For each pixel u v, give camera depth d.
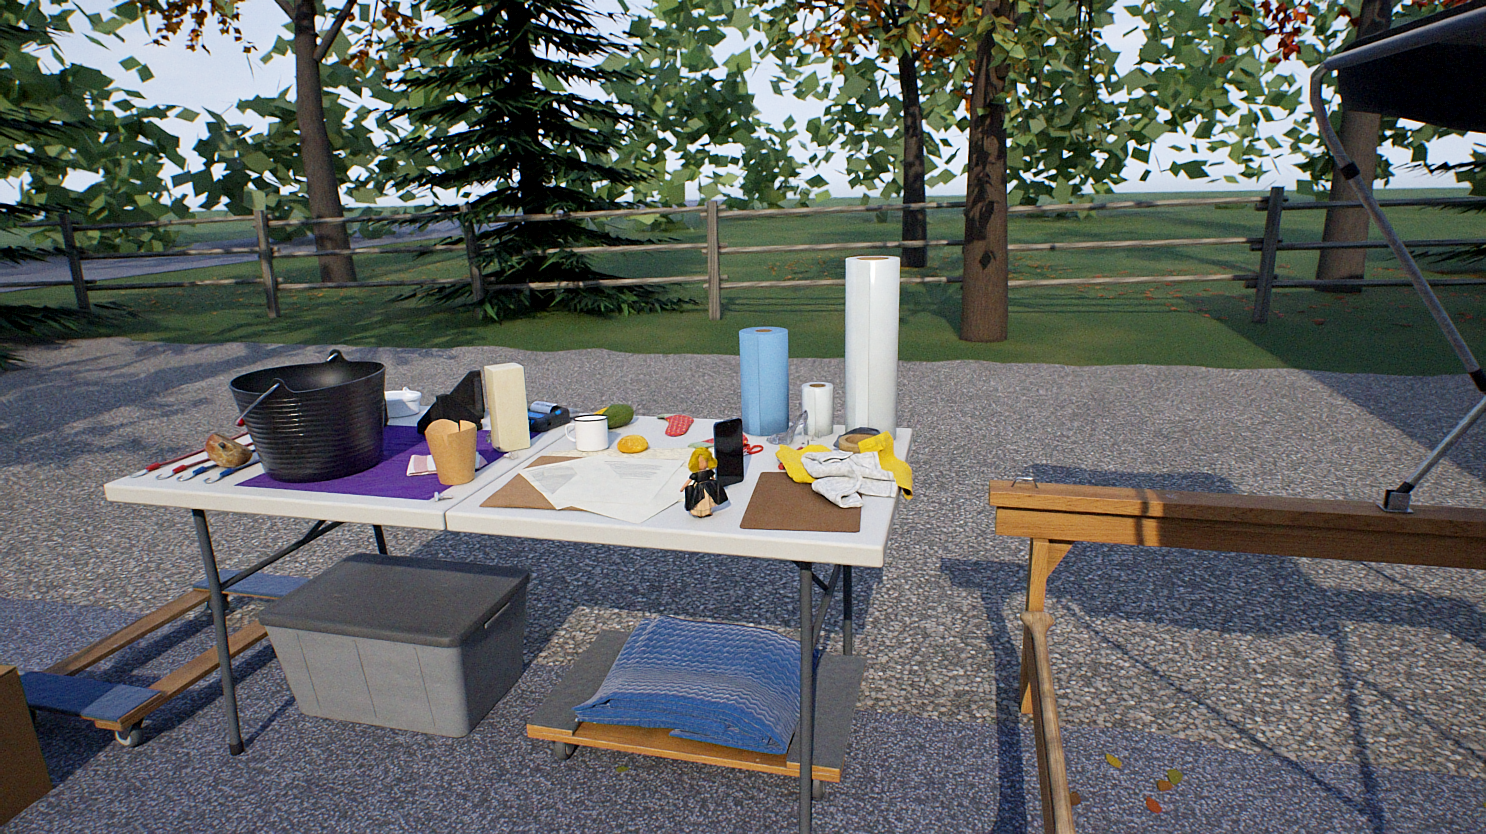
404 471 1.980
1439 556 1.911
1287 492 3.708
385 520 1.774
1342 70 1.663
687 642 2.254
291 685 2.269
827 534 1.577
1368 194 1.762
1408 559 1.929
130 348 7.854
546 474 1.907
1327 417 4.791
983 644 2.576
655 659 2.203
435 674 2.118
